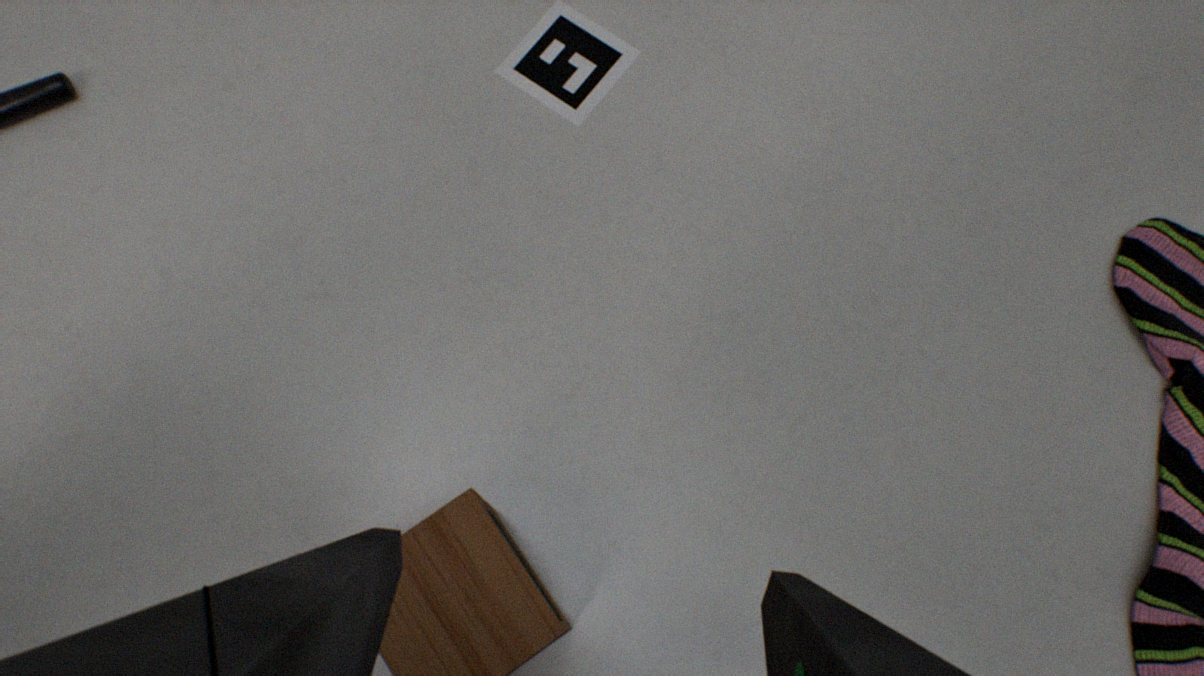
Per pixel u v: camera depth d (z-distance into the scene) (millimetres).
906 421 429
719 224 458
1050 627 402
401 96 479
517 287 448
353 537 164
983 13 493
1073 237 455
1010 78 481
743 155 469
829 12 493
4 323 444
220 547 413
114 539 414
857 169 466
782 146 470
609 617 404
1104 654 399
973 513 416
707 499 419
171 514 417
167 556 412
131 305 446
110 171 467
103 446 426
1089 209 460
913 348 439
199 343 440
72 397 433
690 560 411
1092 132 472
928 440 426
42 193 464
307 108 477
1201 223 457
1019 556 411
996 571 409
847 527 415
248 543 413
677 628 402
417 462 424
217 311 445
